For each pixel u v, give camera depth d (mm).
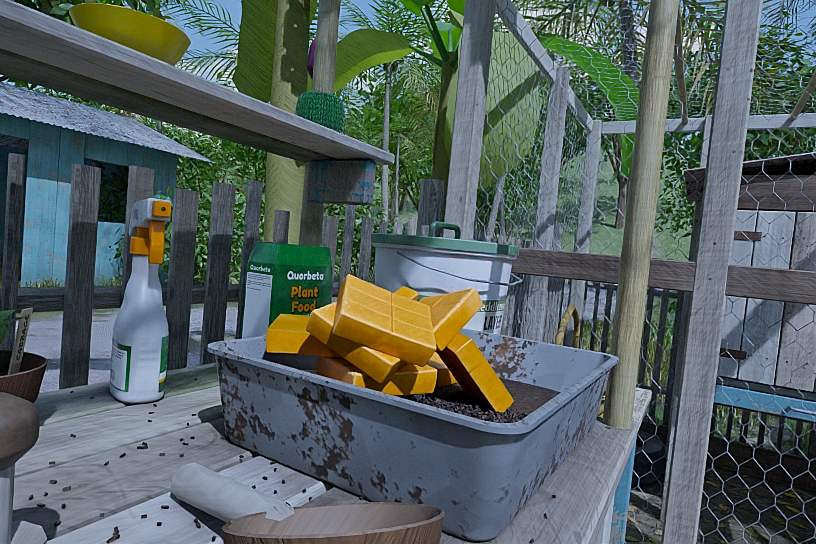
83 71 495
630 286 654
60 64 479
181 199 851
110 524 347
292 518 309
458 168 1540
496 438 342
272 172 1812
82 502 371
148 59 483
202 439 503
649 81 647
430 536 242
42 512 354
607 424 670
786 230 1948
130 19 503
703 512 2283
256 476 436
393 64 20661
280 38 1798
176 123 692
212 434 518
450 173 1553
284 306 776
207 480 355
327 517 317
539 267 1417
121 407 581
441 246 900
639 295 652
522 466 378
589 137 3165
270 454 466
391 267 958
